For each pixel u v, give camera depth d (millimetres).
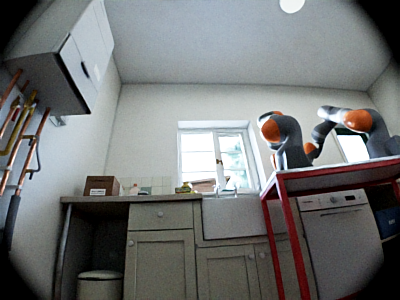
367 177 1068
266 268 1052
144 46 2103
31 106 783
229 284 1009
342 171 849
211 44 2141
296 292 996
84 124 1513
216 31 2007
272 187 969
